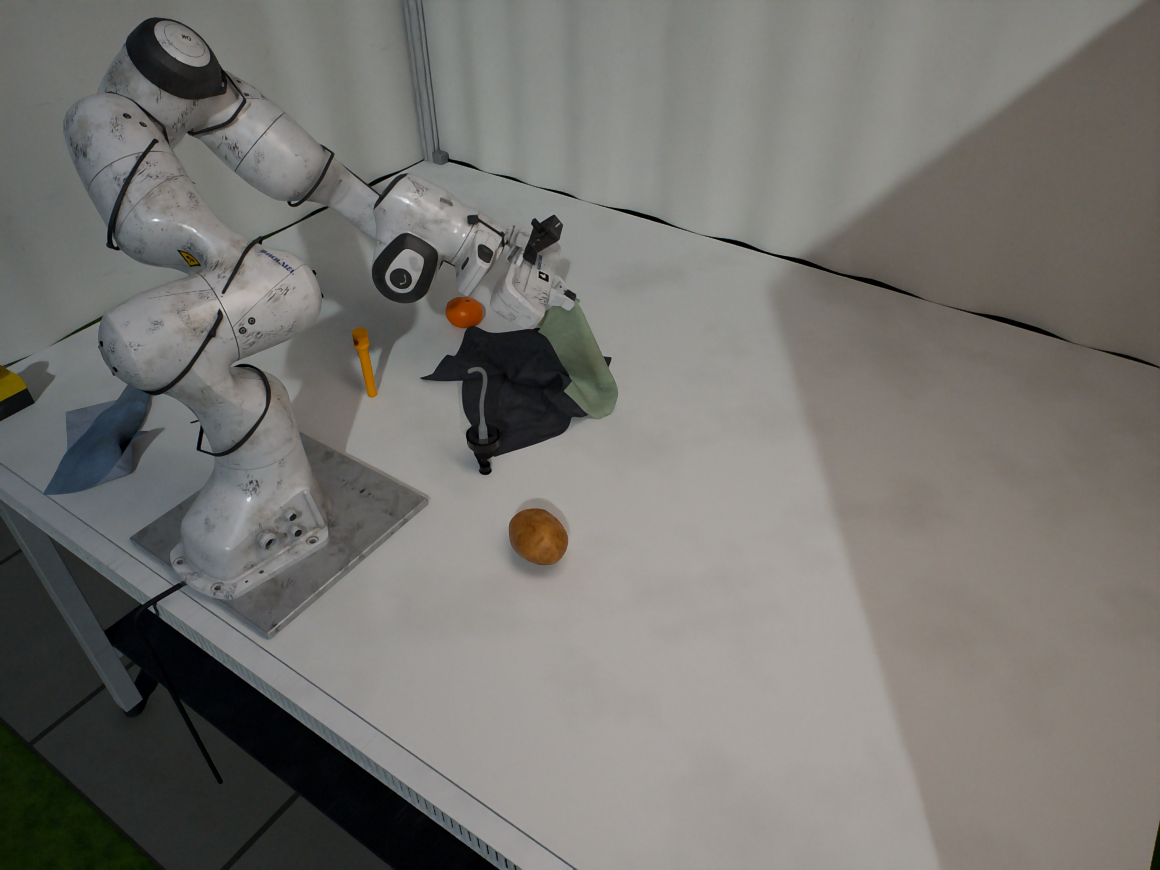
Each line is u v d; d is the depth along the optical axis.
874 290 1.734
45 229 1.558
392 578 1.184
